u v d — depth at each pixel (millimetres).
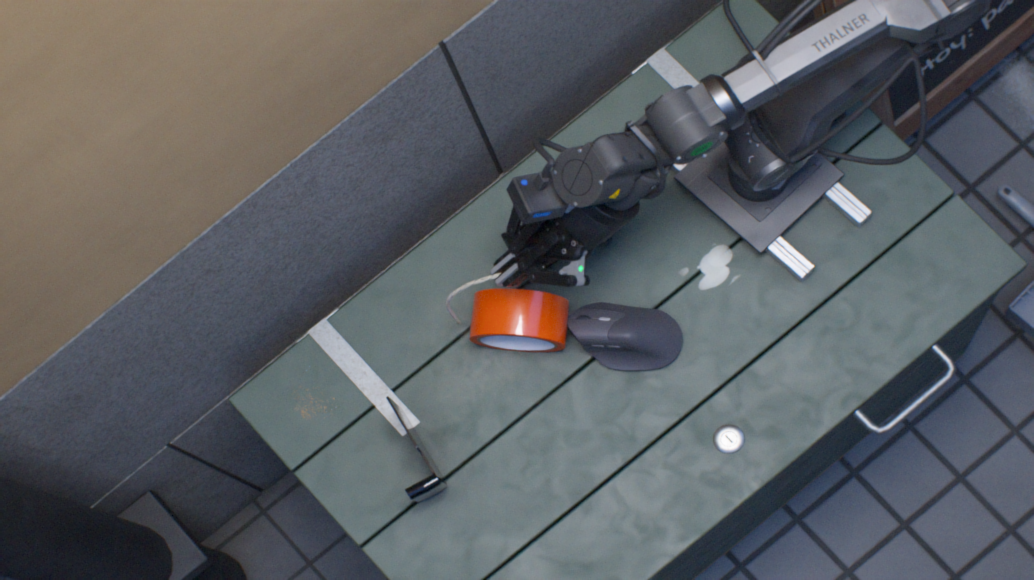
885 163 1969
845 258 2151
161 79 1564
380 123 1952
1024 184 2756
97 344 1920
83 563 2079
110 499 2340
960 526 2663
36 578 2019
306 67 1732
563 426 2147
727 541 2515
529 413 2155
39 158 1531
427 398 2171
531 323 2078
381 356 2187
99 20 1421
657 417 2137
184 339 2073
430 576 2127
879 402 2374
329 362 2193
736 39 2221
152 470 2359
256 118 1749
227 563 2667
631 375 2150
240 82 1667
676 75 2218
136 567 2249
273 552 2765
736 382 2135
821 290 2147
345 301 2336
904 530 2671
